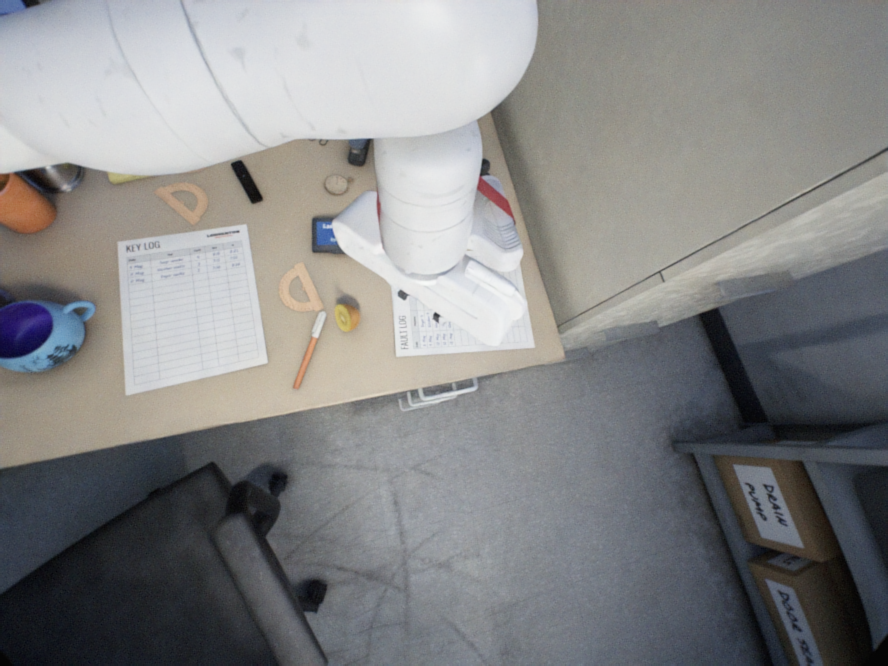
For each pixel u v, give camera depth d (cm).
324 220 73.4
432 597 121.7
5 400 56.1
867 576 98.9
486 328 34.1
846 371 128.3
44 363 54.9
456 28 12.9
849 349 126.8
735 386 165.4
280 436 128.2
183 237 68.7
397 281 38.1
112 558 74.9
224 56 13.6
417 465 133.5
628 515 141.8
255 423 128.0
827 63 34.5
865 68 32.1
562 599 128.6
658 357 166.2
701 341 173.2
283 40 13.3
